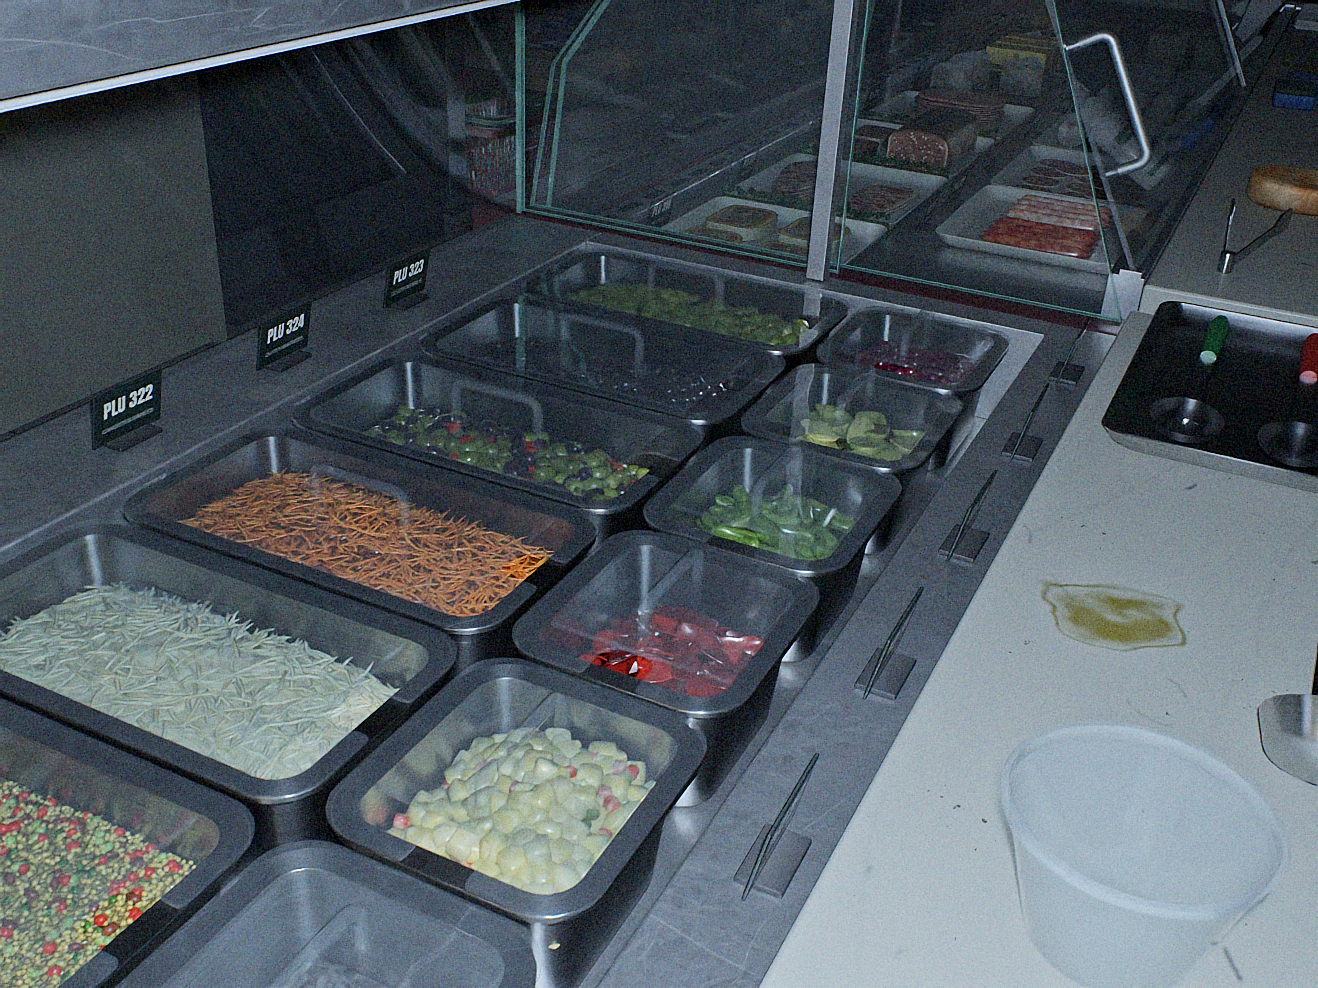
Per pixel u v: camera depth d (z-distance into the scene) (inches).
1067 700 29.73
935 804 26.50
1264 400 44.75
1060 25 52.05
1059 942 23.47
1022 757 27.91
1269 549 36.16
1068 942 23.48
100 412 39.83
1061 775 27.46
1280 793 27.28
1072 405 46.96
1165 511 37.81
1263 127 83.02
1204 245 60.51
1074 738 28.55
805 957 22.91
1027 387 48.19
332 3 25.04
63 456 40.16
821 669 32.35
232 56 24.70
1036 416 45.99
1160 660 31.28
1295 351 48.89
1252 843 25.93
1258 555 35.85
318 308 51.82
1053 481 39.13
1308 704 26.40
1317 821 26.58
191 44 22.22
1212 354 46.71
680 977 23.89
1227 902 24.51
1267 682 30.70
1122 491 38.77
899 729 30.44
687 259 59.08
